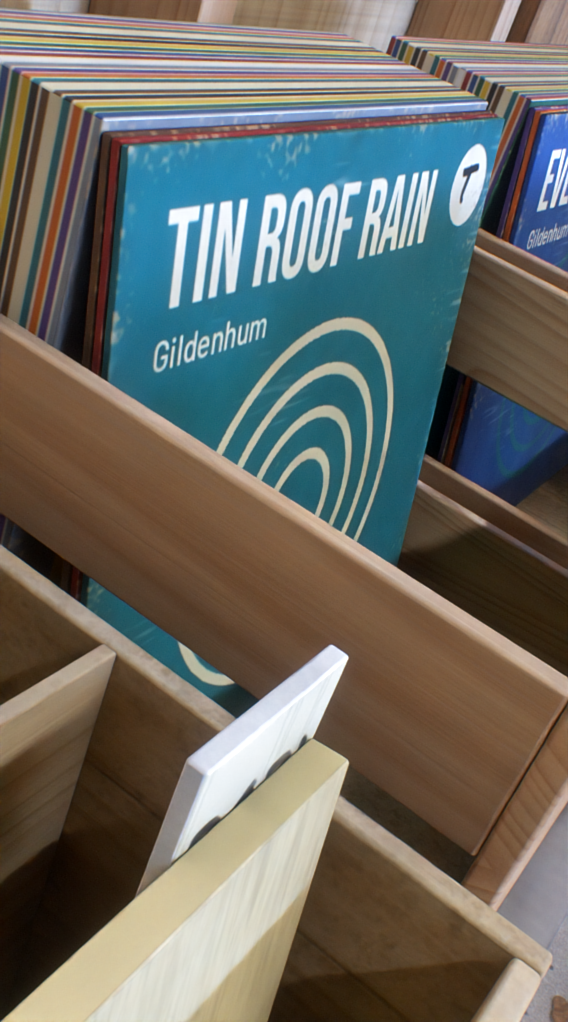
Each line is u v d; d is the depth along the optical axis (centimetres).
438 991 31.8
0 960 40.5
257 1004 31.2
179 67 44.7
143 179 36.8
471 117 57.9
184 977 24.4
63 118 36.7
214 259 42.0
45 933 41.1
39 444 39.4
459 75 67.7
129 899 38.0
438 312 62.8
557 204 73.2
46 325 40.0
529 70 75.3
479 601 71.7
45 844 38.1
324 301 50.7
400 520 70.3
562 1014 111.9
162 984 23.3
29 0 71.5
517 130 66.9
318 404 54.1
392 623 33.8
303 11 96.8
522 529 72.7
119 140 35.9
